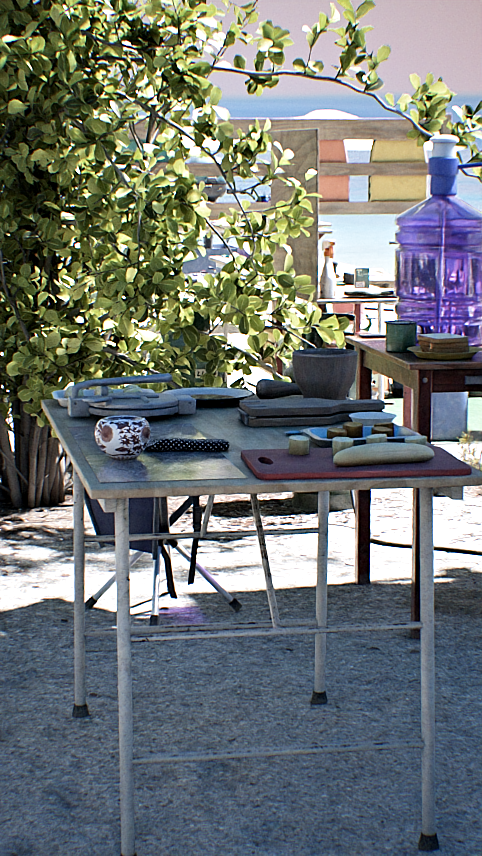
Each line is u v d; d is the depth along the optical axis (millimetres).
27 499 6789
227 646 4847
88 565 5791
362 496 5482
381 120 11487
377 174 11531
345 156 11498
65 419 3925
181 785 3789
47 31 6057
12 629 5021
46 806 3669
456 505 6757
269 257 6066
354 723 4196
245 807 3662
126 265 6077
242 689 4461
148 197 5723
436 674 4586
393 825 3564
